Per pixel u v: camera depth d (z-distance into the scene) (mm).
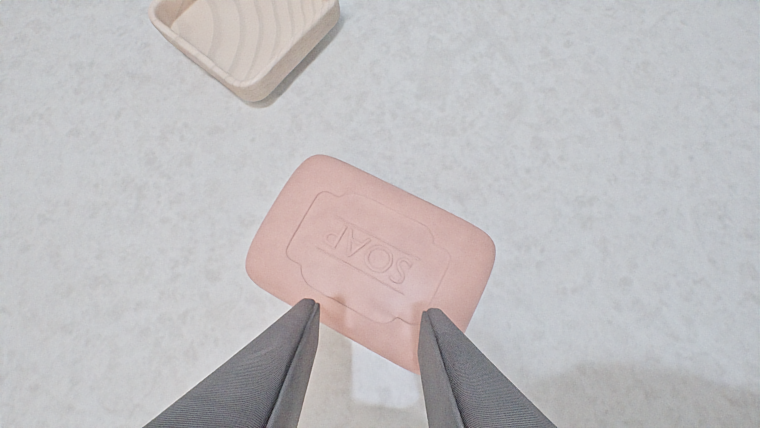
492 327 164
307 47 184
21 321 172
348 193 153
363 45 199
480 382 64
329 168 157
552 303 166
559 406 156
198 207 181
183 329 168
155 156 188
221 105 193
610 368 159
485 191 178
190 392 56
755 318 162
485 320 165
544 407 156
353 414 158
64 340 169
